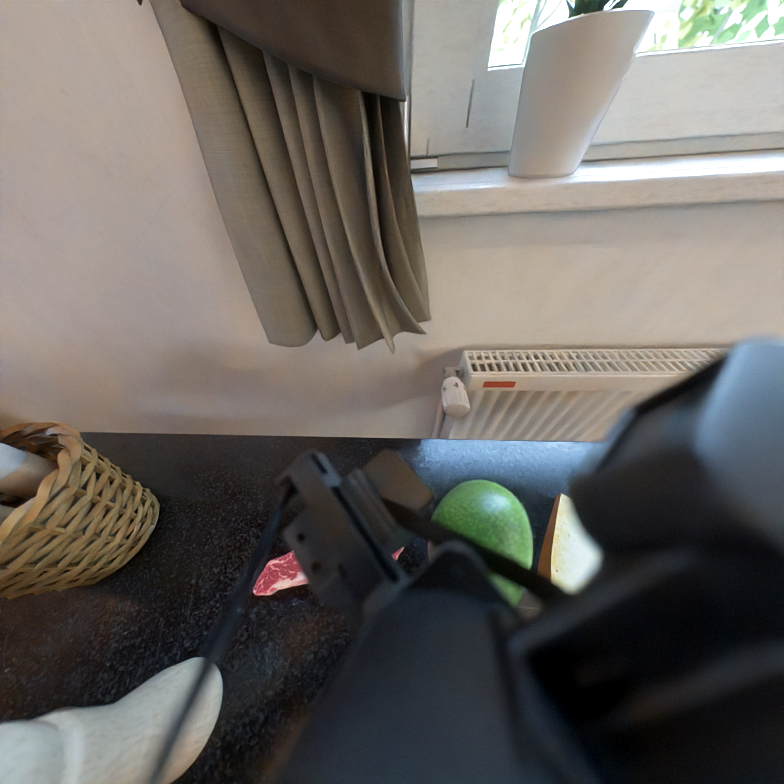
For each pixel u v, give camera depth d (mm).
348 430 818
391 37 171
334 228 294
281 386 656
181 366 616
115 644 197
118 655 193
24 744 90
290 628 198
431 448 302
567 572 196
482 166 399
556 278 401
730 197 283
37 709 176
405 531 107
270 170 260
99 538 201
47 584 190
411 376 599
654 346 493
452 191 293
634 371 426
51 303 491
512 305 441
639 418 56
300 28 170
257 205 277
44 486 163
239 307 475
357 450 306
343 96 223
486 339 502
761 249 354
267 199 286
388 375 601
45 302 490
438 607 54
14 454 178
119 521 217
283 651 190
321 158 247
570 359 477
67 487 176
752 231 338
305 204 278
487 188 290
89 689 182
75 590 223
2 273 447
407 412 719
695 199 286
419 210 309
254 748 160
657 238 350
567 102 253
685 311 433
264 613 205
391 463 101
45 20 238
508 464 283
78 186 340
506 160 391
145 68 258
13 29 243
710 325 451
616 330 470
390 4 161
